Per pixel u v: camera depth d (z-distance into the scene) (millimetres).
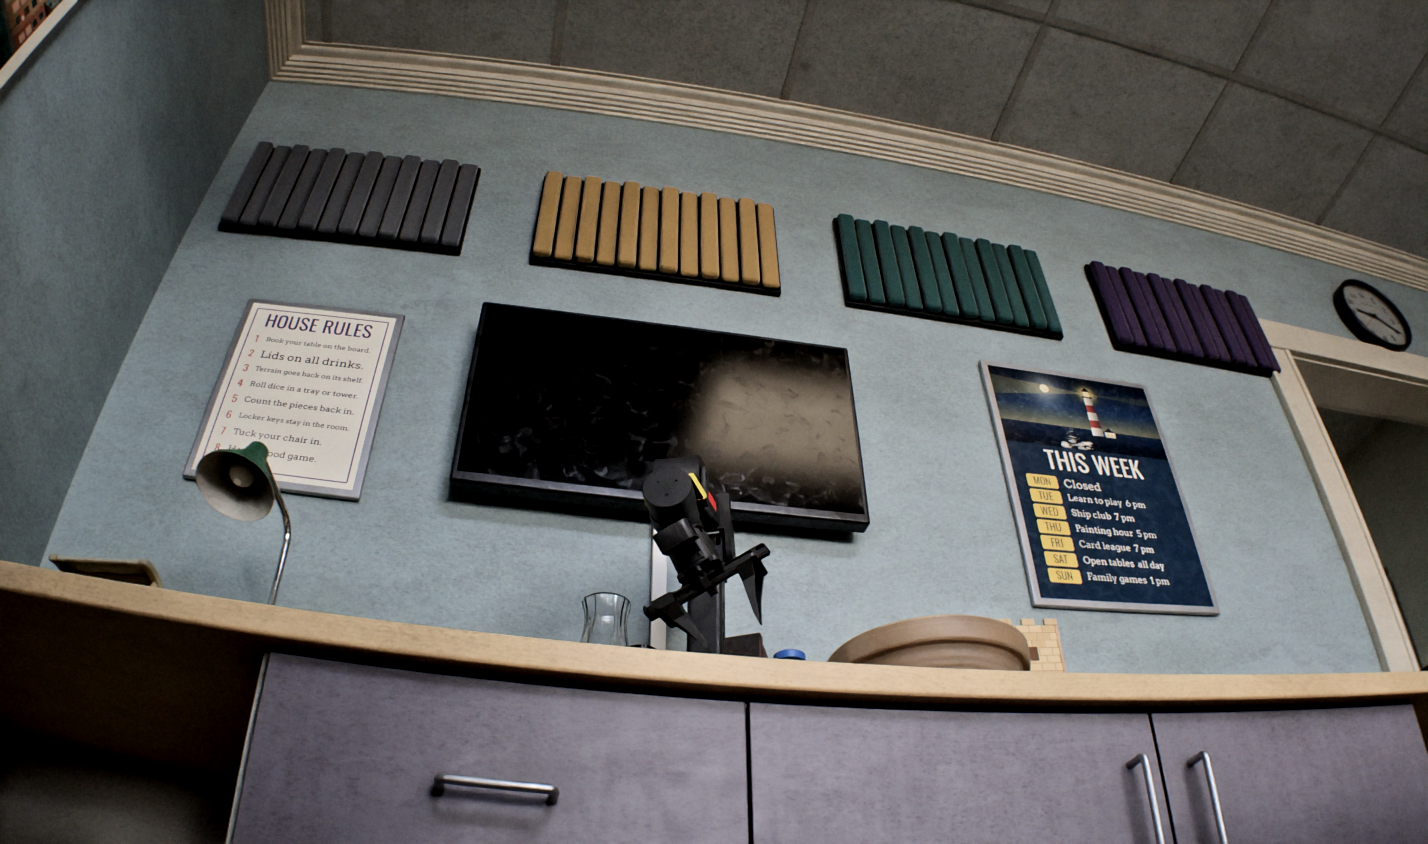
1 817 1197
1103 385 2235
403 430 1815
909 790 1004
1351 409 2687
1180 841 1007
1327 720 1143
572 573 1696
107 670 1052
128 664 1033
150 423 1710
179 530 1590
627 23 2434
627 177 2402
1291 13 2301
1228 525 2054
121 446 1666
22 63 1186
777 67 2537
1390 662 1857
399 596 1604
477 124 2438
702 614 1469
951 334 2262
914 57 2501
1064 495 1996
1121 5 2341
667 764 979
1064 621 1815
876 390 2102
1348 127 2573
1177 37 2400
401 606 1594
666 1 2385
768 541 1812
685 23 2435
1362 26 2299
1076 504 1986
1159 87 2529
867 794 994
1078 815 1012
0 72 1131
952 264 2368
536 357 1892
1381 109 2508
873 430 2030
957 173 2688
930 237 2427
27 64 1201
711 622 1457
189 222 2041
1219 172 2744
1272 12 2305
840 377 2007
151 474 1645
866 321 2232
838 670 1053
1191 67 2470
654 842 924
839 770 1006
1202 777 1064
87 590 933
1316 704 1157
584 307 2097
